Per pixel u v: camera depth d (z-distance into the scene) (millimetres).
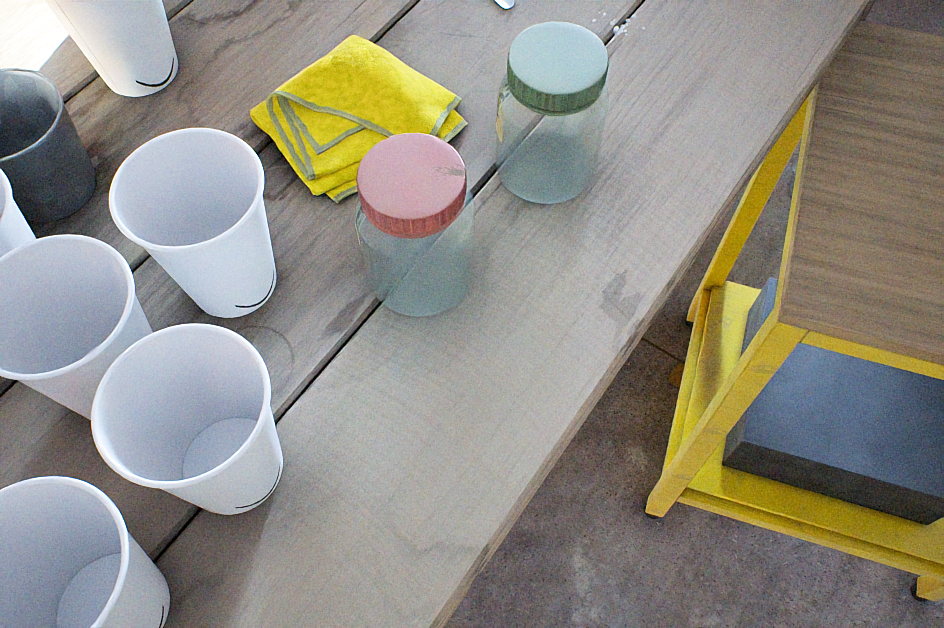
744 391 840
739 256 1509
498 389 540
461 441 524
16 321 484
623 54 683
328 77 626
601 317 566
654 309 572
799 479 1125
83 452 522
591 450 1334
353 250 593
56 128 549
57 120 547
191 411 500
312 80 625
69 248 475
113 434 430
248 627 471
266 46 689
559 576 1240
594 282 579
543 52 531
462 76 673
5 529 415
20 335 488
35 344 501
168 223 544
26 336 493
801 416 1094
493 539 496
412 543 493
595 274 582
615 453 1331
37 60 682
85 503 421
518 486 509
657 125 647
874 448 1072
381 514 502
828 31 694
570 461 1325
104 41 603
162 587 463
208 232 576
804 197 760
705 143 638
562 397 538
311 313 568
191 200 548
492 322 564
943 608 1217
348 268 586
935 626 1205
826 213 751
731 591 1229
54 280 492
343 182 610
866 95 818
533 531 1272
